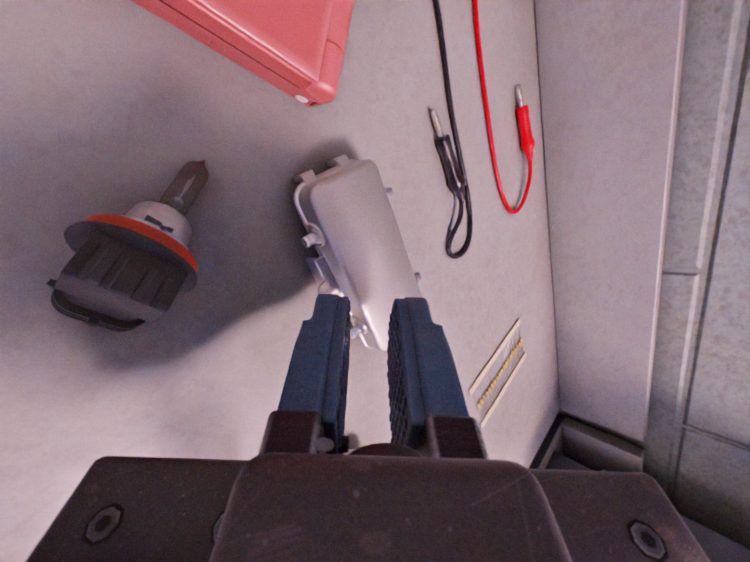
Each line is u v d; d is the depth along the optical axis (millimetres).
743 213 232
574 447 445
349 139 147
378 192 133
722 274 257
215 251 114
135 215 81
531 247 300
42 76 82
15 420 86
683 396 325
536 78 264
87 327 94
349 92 144
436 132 188
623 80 228
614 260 290
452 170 190
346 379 93
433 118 178
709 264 260
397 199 173
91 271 67
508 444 322
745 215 232
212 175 111
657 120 226
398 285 147
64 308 81
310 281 143
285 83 114
